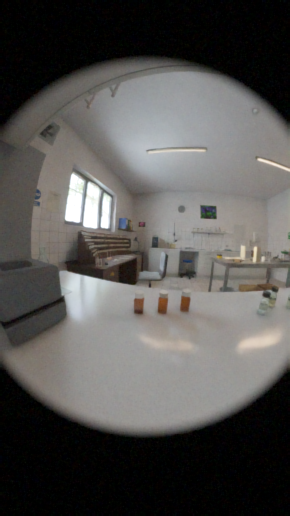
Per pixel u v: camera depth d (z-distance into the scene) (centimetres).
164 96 73.7
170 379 10.0
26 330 11.0
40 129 18.4
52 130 81.8
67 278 47.8
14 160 23.9
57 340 14.1
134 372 11.3
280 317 15.6
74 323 20.3
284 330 11.1
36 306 14.4
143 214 411.3
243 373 7.6
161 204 393.4
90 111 88.8
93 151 176.2
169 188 360.5
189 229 372.7
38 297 15.1
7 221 28.5
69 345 14.0
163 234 395.9
